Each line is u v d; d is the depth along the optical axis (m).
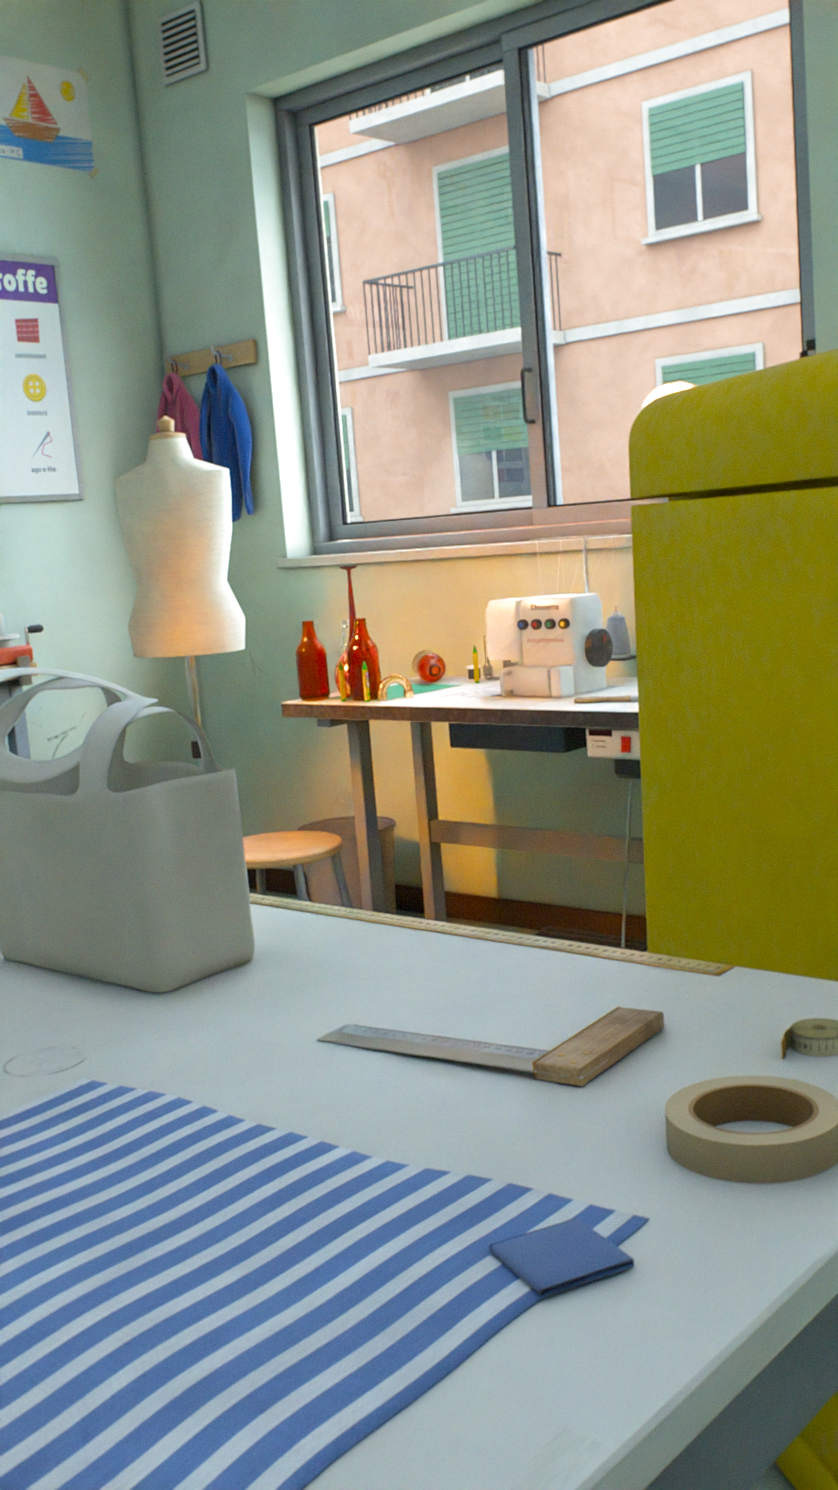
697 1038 1.142
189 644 4.122
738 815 1.702
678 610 1.815
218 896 1.415
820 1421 1.640
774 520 1.552
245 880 1.435
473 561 4.134
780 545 1.544
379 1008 1.274
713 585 1.711
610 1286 0.785
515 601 3.518
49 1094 1.127
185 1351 0.753
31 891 1.454
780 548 1.545
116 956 1.391
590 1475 0.632
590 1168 0.929
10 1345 0.772
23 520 4.454
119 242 4.687
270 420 4.562
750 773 1.662
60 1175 0.979
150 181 4.738
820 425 1.442
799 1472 1.704
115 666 4.737
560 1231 0.835
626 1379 0.700
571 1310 0.765
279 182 4.528
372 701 3.600
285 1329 0.766
